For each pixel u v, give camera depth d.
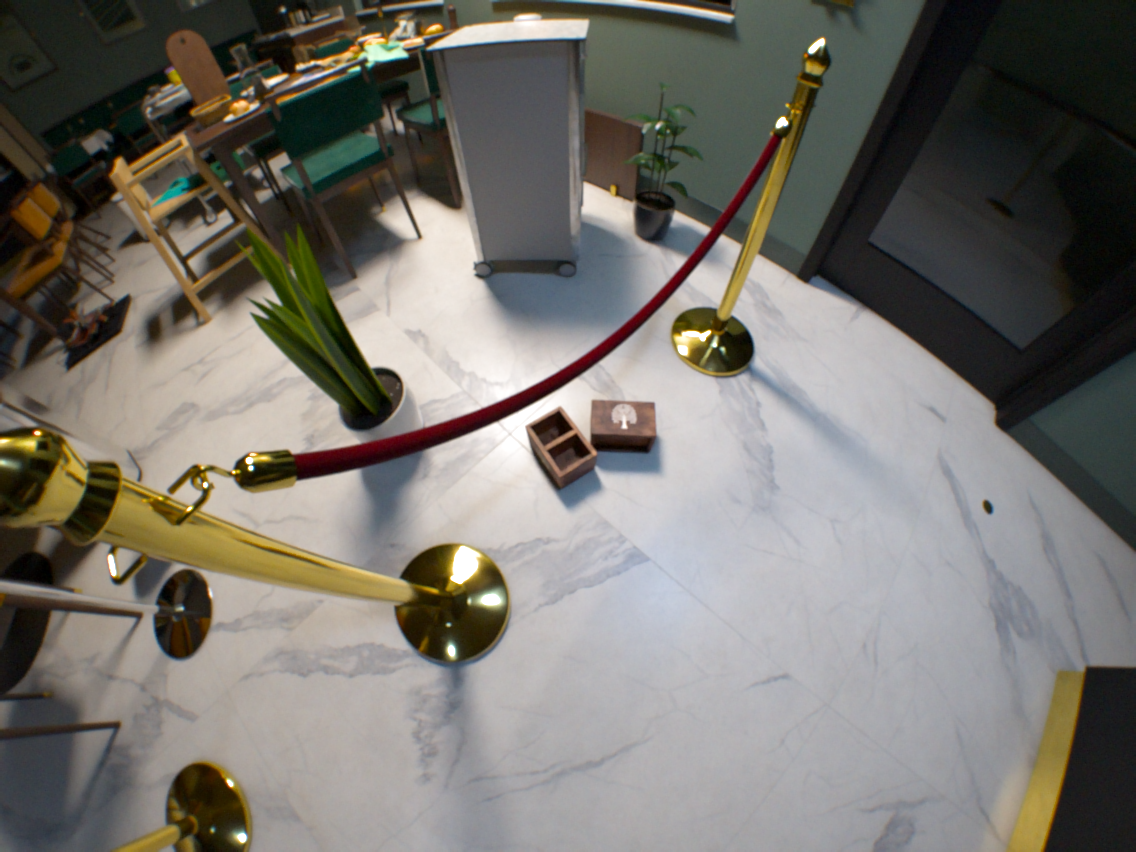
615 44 1.307
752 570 0.949
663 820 0.644
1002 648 0.740
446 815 0.652
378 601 0.541
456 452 1.144
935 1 0.545
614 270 1.537
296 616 0.887
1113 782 0.364
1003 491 0.997
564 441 1.050
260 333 1.439
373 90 1.076
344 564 0.456
